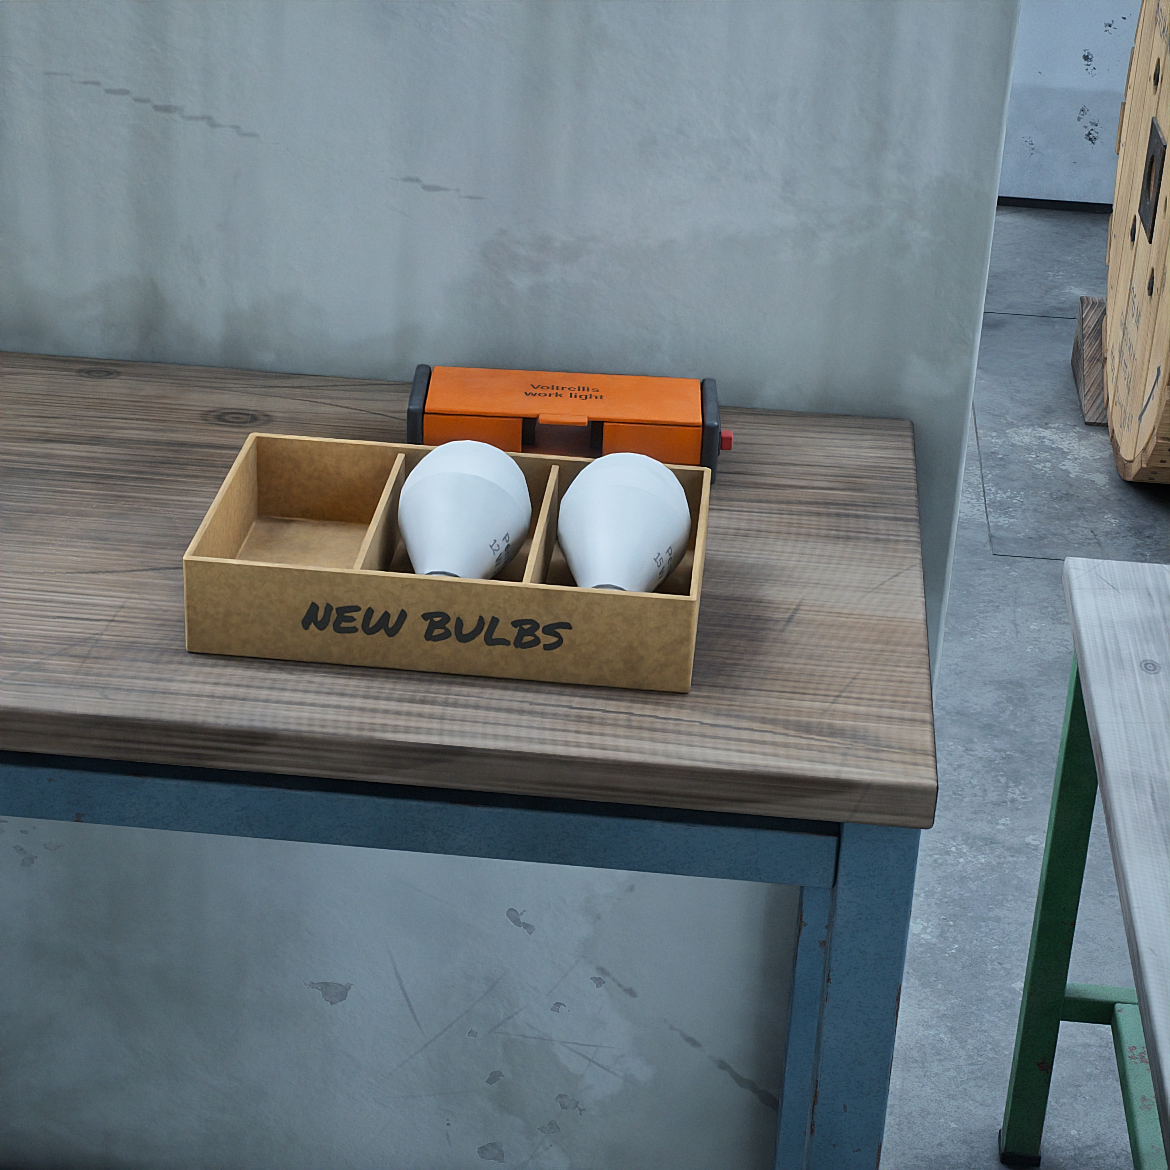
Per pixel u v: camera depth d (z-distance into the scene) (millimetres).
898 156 1262
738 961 1490
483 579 1084
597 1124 1554
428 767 1004
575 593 1027
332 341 1336
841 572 1153
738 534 1185
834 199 1275
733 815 1027
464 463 1093
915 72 1243
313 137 1286
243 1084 1566
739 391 1327
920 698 1049
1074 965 2368
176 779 1034
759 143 1266
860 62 1243
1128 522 3273
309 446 1154
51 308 1343
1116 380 3488
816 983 1442
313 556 1137
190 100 1284
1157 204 3234
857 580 1147
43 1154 1607
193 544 1048
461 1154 1575
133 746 1012
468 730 1009
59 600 1094
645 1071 1533
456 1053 1540
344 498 1165
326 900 1498
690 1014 1511
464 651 1044
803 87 1251
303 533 1158
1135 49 3560
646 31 1246
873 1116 1072
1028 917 2437
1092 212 4451
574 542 1085
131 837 1491
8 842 1500
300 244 1313
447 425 1224
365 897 1494
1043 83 4348
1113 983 2344
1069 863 1968
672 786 997
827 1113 1074
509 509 1092
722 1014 1508
